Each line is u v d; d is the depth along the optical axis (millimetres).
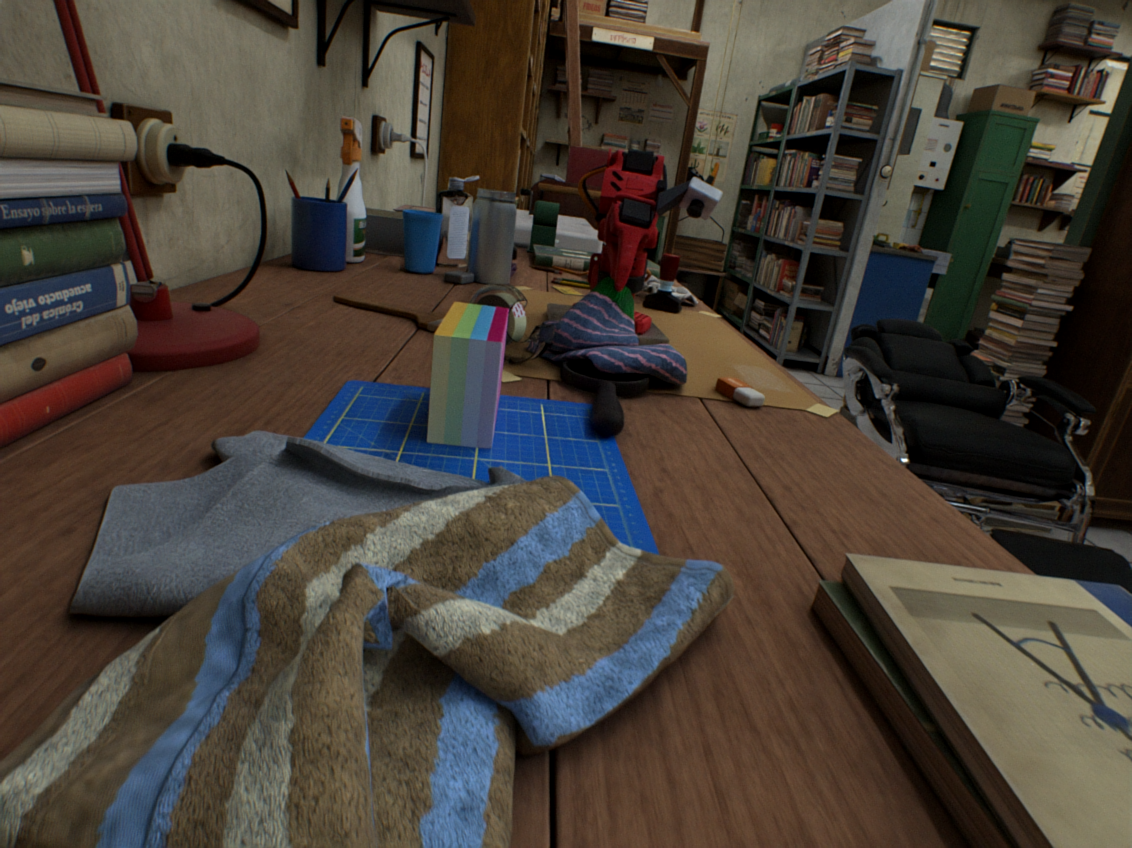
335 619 183
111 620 248
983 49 5430
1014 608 290
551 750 230
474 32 2390
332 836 145
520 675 210
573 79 3939
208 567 258
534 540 288
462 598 224
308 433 429
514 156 2545
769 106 5519
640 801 206
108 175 414
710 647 284
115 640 238
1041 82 5368
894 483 497
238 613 205
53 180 365
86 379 419
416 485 352
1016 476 1645
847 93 3828
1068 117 5645
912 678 251
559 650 232
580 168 2781
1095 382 2429
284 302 774
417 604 212
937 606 283
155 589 244
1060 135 5695
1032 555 1314
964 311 5742
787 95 5159
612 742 227
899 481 502
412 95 1938
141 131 640
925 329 2300
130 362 464
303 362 572
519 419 508
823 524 414
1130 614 298
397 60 1706
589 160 2773
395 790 179
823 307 4274
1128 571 1302
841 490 470
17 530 291
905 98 3806
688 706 248
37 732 189
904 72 3783
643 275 751
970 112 5475
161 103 700
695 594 275
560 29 4618
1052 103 5600
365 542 249
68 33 467
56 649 230
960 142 5508
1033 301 2456
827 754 235
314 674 170
